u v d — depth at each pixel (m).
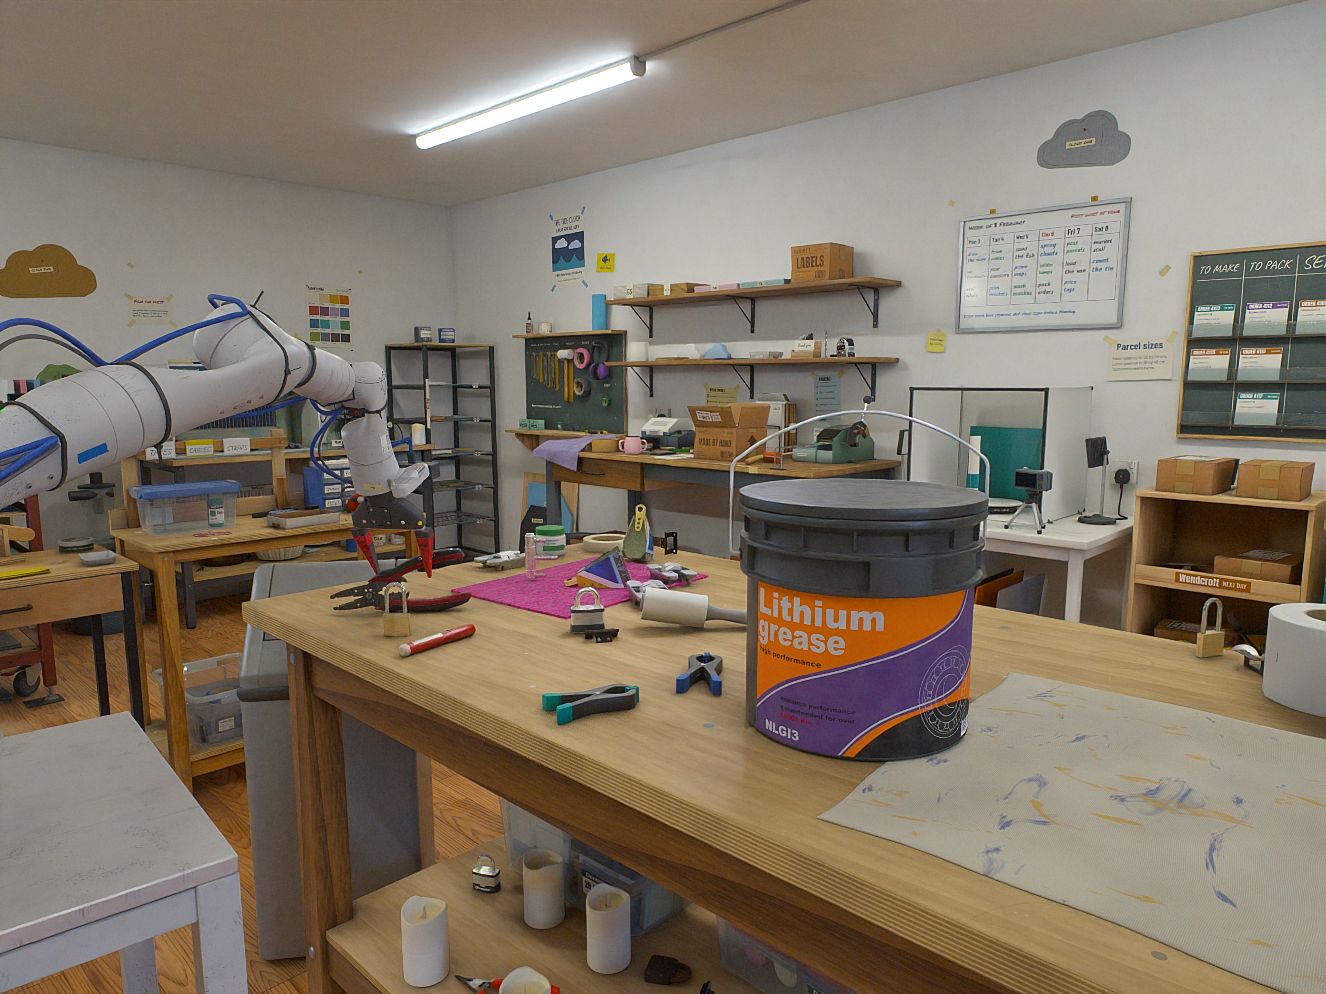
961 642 0.951
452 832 2.490
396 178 5.150
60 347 4.517
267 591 1.938
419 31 2.965
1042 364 3.407
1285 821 0.803
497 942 1.610
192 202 4.887
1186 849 0.756
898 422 3.857
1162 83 3.032
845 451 3.754
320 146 4.434
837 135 3.920
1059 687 1.149
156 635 4.404
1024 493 3.422
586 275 5.154
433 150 4.517
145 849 0.741
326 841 1.627
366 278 5.648
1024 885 0.702
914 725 0.927
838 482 1.130
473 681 1.181
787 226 4.152
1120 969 0.605
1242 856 0.745
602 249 5.038
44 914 0.651
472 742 1.221
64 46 3.092
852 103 3.756
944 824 0.799
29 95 3.626
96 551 2.594
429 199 5.759
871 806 0.832
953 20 2.883
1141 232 3.123
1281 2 2.749
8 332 4.358
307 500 3.122
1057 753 0.950
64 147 4.443
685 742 0.982
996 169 3.452
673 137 4.282
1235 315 2.941
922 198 3.675
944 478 3.550
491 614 1.515
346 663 1.328
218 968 0.732
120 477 4.767
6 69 3.320
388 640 1.366
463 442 6.217
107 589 2.377
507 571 1.850
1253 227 2.894
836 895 0.736
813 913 0.834
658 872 0.981
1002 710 1.071
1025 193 3.385
